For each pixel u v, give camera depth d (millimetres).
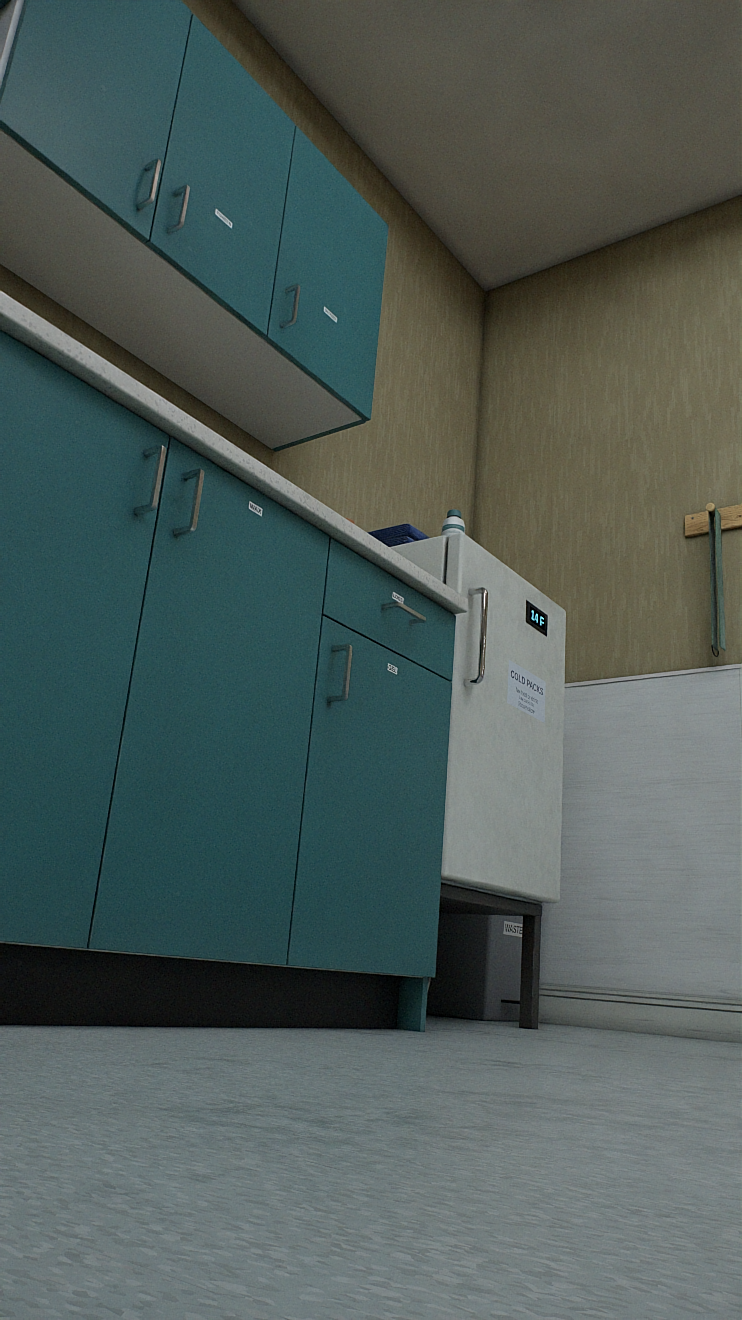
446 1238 401
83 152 1807
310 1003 1718
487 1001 2655
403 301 3333
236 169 2167
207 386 2397
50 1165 473
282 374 2323
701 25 2716
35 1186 429
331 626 1776
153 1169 485
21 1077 773
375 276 2587
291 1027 1671
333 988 1773
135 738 1377
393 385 3217
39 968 1292
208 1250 357
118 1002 1388
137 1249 351
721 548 2911
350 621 1825
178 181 2009
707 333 3203
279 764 1617
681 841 2757
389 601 1939
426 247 3511
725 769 2744
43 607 1278
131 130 1915
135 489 1432
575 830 2956
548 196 3362
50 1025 1295
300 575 1721
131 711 1377
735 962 2578
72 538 1329
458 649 2191
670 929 2703
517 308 3731
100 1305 292
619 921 2794
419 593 2033
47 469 1309
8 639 1230
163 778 1410
